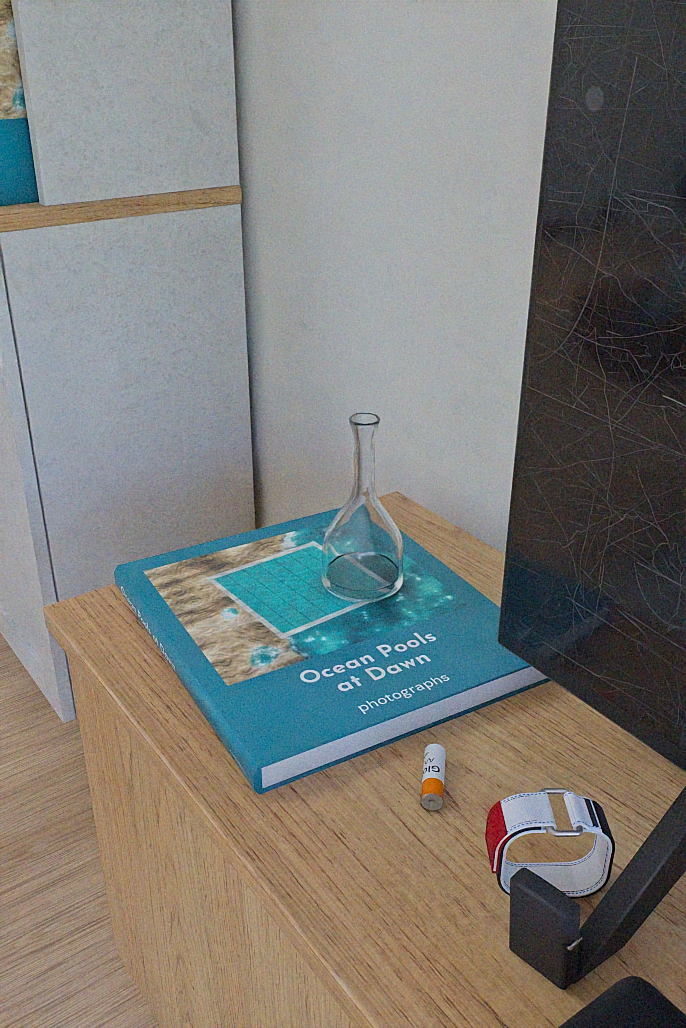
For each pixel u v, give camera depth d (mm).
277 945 613
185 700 721
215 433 1304
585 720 702
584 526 564
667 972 520
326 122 1037
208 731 691
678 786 643
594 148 486
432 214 940
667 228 464
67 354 1138
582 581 578
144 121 1085
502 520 979
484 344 930
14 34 998
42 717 1468
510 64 810
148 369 1208
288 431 1288
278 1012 648
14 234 1050
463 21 840
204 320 1227
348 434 1170
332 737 650
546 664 627
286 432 1294
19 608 1413
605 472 539
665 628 534
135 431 1231
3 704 1495
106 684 738
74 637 792
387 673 712
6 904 1165
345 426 1171
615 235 490
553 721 701
